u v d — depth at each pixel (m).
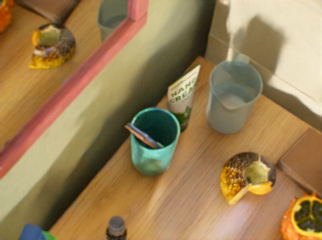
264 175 1.069
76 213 1.033
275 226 1.057
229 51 1.174
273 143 1.126
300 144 1.110
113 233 0.951
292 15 1.015
